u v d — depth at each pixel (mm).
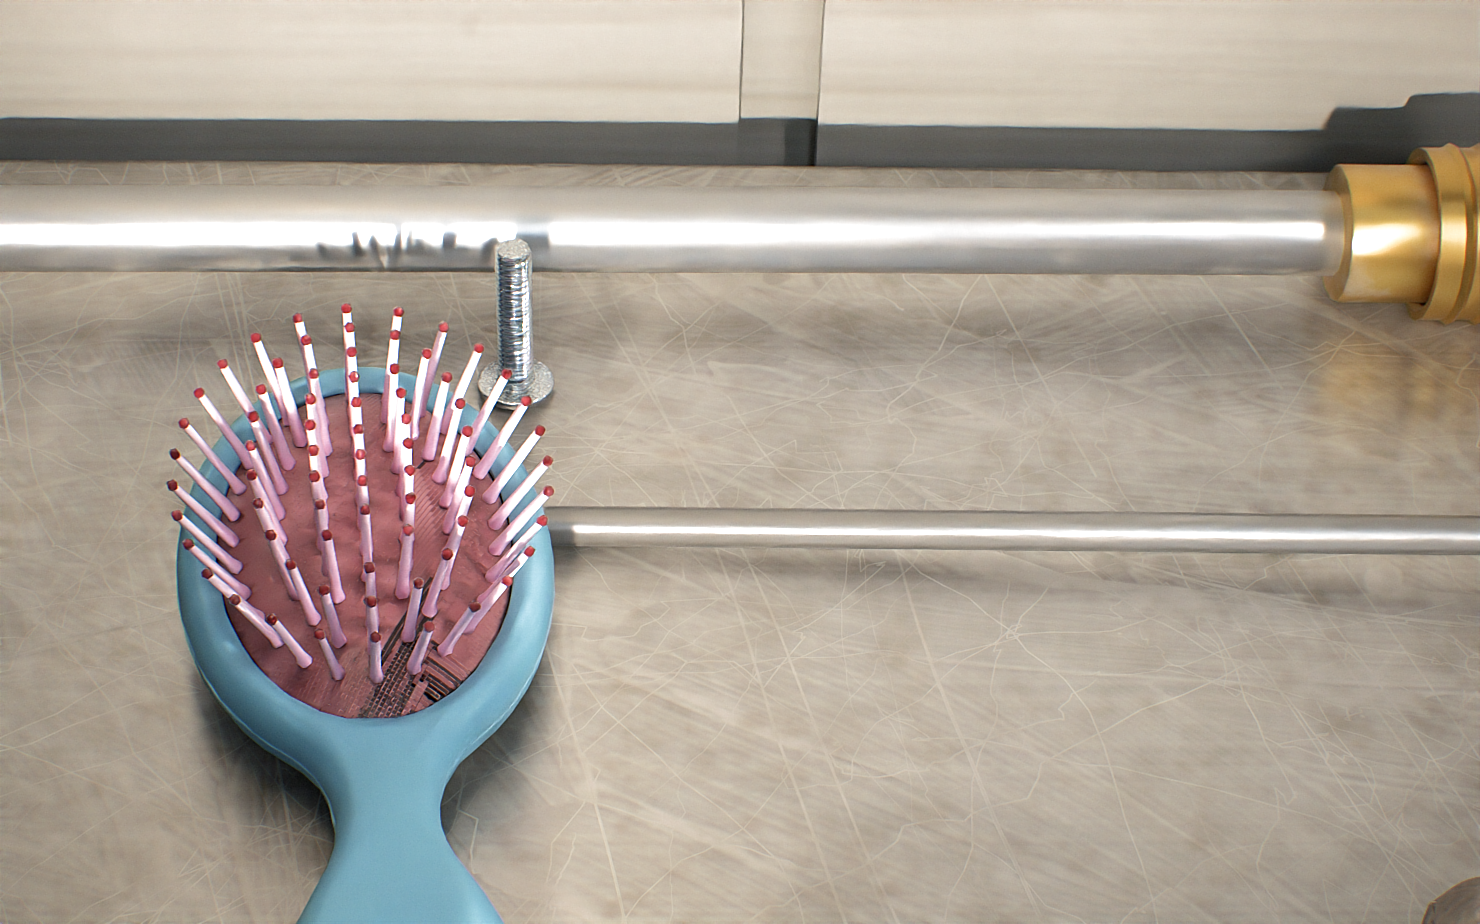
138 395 484
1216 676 445
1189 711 440
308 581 425
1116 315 508
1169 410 490
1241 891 415
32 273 506
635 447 479
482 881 411
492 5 520
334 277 508
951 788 427
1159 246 497
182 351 493
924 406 489
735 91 533
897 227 494
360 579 425
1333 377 498
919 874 415
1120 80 534
